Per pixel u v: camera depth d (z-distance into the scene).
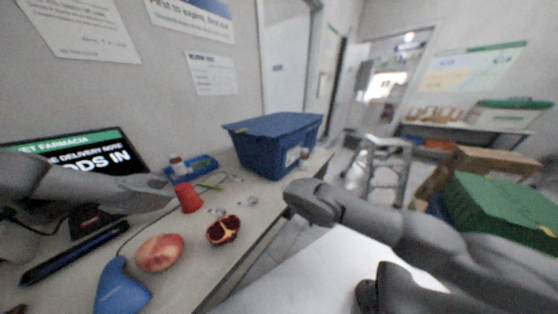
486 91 1.876
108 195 0.282
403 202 1.585
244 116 1.018
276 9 1.731
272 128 0.540
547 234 0.598
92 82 0.460
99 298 0.238
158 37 0.547
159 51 0.562
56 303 0.276
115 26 0.459
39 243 0.392
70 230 0.401
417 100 2.327
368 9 2.239
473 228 0.792
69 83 0.428
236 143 0.655
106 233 0.408
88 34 0.426
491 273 0.147
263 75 1.024
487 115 1.711
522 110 1.552
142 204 0.334
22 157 0.212
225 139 0.950
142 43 0.519
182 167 0.662
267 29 1.785
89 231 0.407
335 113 2.499
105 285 0.251
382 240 0.204
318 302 0.341
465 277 0.160
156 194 0.341
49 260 0.338
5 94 0.362
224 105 0.864
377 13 2.196
